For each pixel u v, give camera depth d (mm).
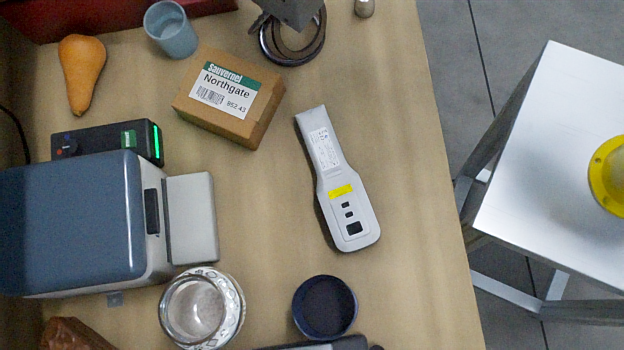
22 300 847
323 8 859
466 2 1849
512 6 1830
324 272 812
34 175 737
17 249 717
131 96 903
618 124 825
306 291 805
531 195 815
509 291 1507
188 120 875
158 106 895
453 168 1733
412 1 891
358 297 800
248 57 898
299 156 854
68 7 843
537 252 797
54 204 725
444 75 1801
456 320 780
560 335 1599
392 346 781
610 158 781
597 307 1134
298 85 879
